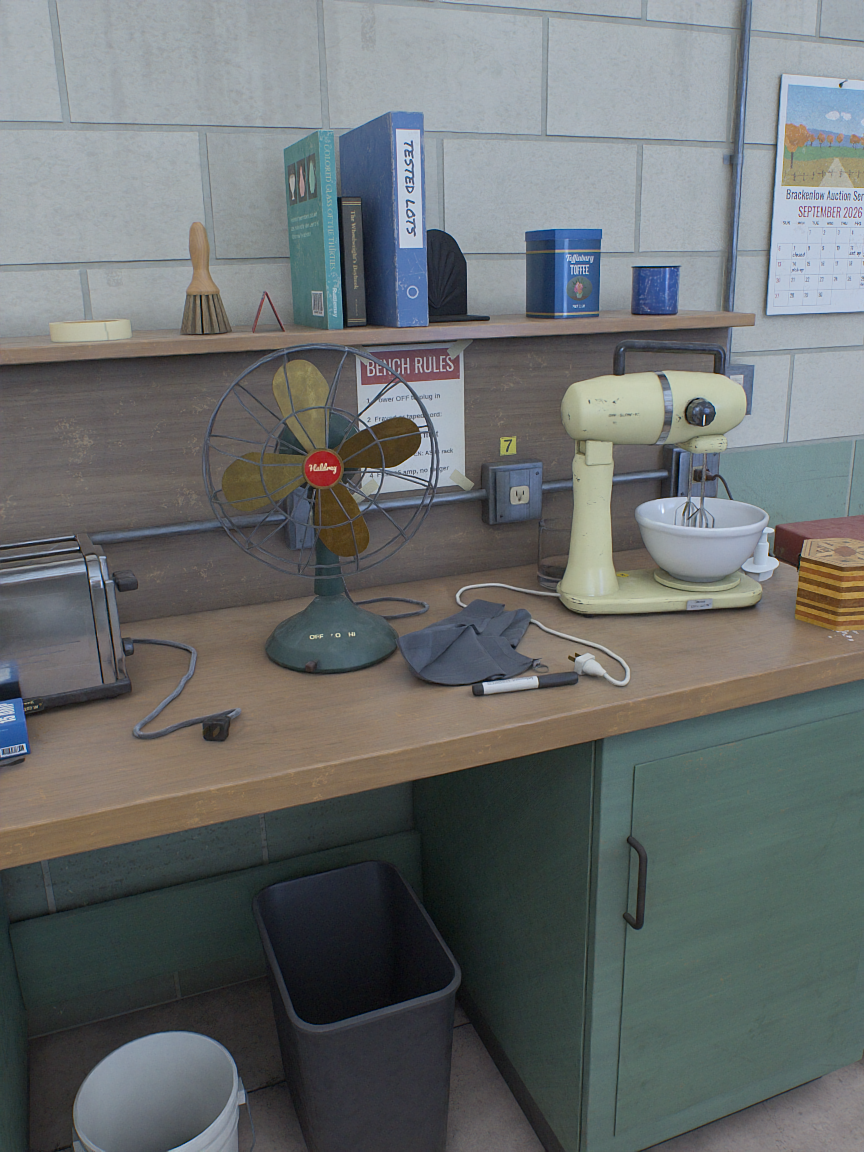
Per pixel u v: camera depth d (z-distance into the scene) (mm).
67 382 1305
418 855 1945
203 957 1823
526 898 1460
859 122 1911
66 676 1127
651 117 1750
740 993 1406
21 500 1325
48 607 1097
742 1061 1455
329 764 1006
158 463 1381
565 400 1349
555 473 1633
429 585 1567
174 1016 1858
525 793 1411
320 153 1307
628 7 1675
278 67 1491
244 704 1147
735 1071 1455
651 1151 1543
